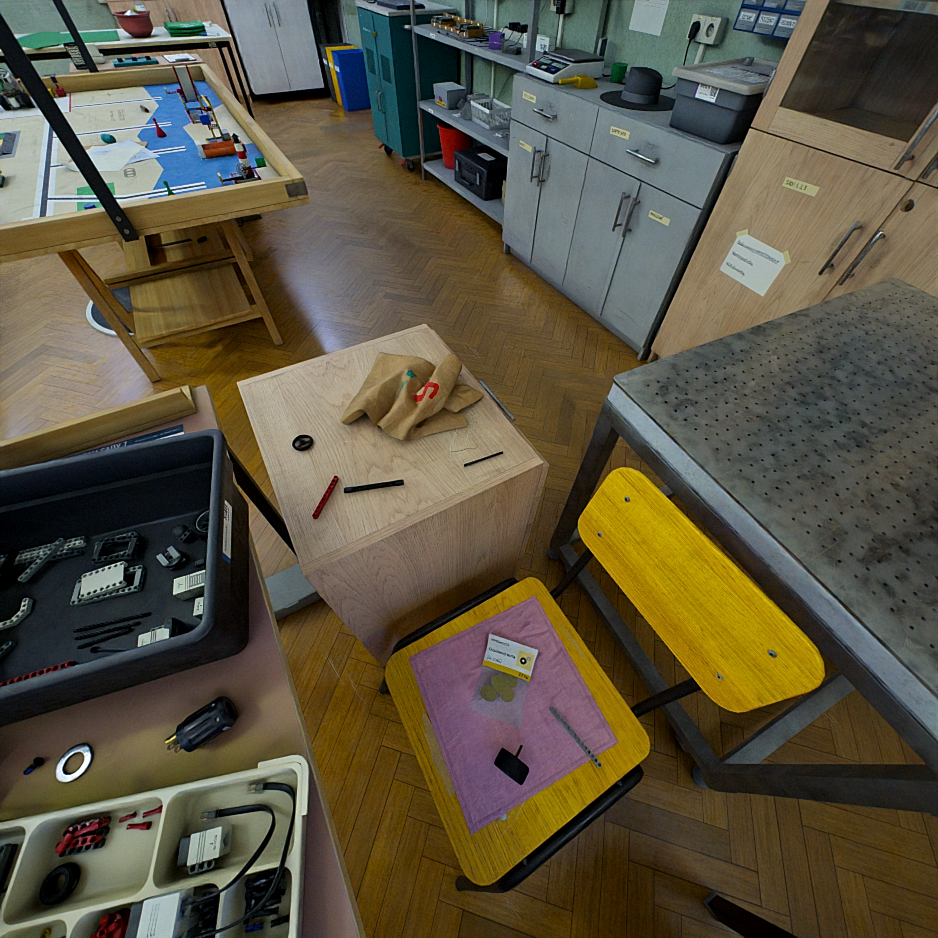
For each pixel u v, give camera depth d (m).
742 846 0.973
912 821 1.005
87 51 2.210
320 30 4.848
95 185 1.165
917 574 0.549
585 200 1.918
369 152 3.793
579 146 1.828
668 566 0.593
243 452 1.660
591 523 0.709
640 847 0.969
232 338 2.104
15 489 0.544
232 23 4.169
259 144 1.701
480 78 2.998
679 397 0.747
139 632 0.552
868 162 1.090
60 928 0.391
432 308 2.294
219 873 0.392
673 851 0.966
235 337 2.109
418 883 0.927
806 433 0.699
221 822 0.438
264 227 2.853
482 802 0.664
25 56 0.961
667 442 0.710
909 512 0.607
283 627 1.255
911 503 0.617
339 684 1.165
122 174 1.567
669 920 0.899
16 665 0.526
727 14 1.631
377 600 0.814
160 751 0.478
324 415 0.803
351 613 0.795
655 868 0.948
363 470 0.724
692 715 1.133
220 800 0.449
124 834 0.431
